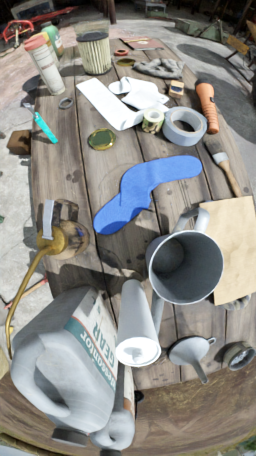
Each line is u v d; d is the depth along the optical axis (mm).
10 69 1356
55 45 314
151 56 387
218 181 362
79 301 255
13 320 1196
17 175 1251
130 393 216
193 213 266
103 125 372
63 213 364
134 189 350
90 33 219
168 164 361
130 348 140
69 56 393
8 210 1239
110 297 355
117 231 361
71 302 251
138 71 381
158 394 1136
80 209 364
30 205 1237
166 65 362
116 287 355
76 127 373
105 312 315
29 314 1198
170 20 1446
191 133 321
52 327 167
